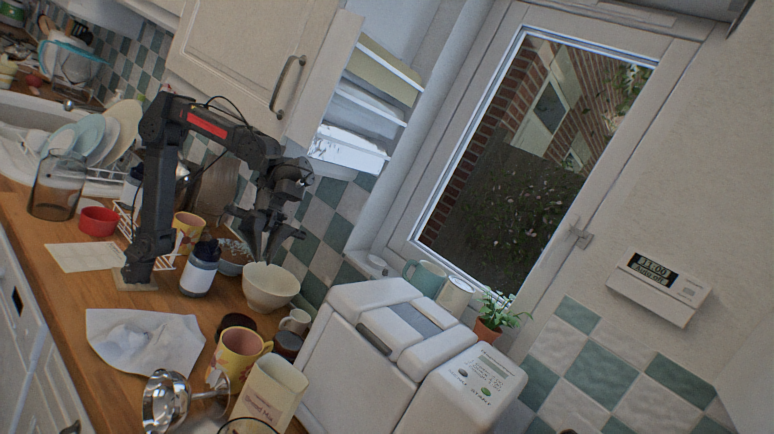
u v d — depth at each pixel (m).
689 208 0.729
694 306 0.694
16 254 0.898
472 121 1.128
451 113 1.142
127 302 0.872
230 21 1.014
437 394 0.620
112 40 2.119
